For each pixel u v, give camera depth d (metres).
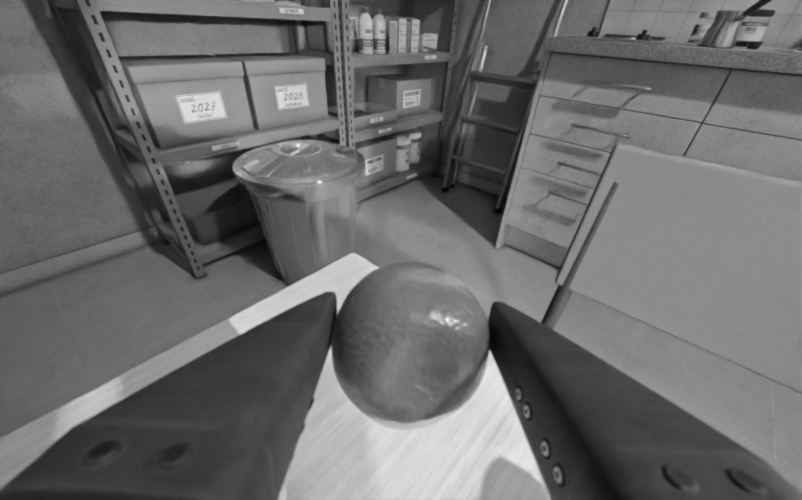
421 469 0.163
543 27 1.625
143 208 1.475
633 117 1.077
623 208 0.385
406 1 2.019
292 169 1.052
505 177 1.862
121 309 1.214
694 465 0.057
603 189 0.392
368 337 0.099
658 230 0.371
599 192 0.395
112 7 0.873
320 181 1.048
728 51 0.857
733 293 0.348
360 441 0.172
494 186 2.169
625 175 0.373
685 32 1.306
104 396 0.186
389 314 0.099
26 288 1.280
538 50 1.681
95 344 1.085
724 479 0.055
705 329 0.375
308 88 1.419
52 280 1.323
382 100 1.990
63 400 0.927
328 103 1.948
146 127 1.032
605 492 0.055
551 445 0.073
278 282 1.377
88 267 1.398
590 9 1.477
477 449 0.172
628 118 1.087
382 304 0.101
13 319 1.153
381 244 1.646
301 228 1.144
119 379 0.194
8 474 0.153
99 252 1.417
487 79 1.791
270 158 1.093
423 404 0.105
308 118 1.481
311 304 0.110
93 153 1.274
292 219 1.118
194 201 1.512
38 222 1.242
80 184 1.284
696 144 1.002
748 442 0.921
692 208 0.346
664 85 0.995
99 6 0.855
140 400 0.063
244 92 1.245
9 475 0.153
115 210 1.402
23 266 1.263
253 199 1.145
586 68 1.107
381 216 1.880
